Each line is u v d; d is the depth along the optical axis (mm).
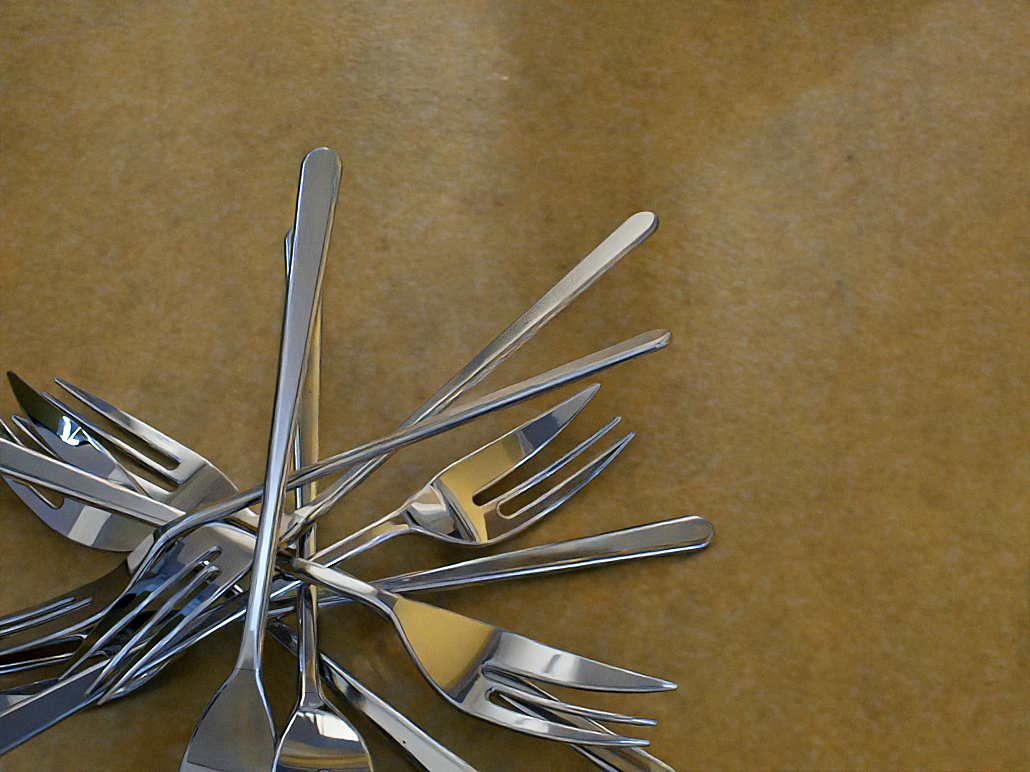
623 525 488
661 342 462
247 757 442
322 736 442
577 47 572
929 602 477
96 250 531
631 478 495
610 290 526
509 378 511
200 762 442
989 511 491
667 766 443
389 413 504
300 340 458
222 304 522
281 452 451
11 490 485
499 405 461
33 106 558
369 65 567
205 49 570
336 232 535
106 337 516
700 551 484
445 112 558
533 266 530
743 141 554
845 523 489
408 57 569
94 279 526
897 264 532
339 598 466
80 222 536
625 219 539
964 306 524
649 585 479
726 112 560
